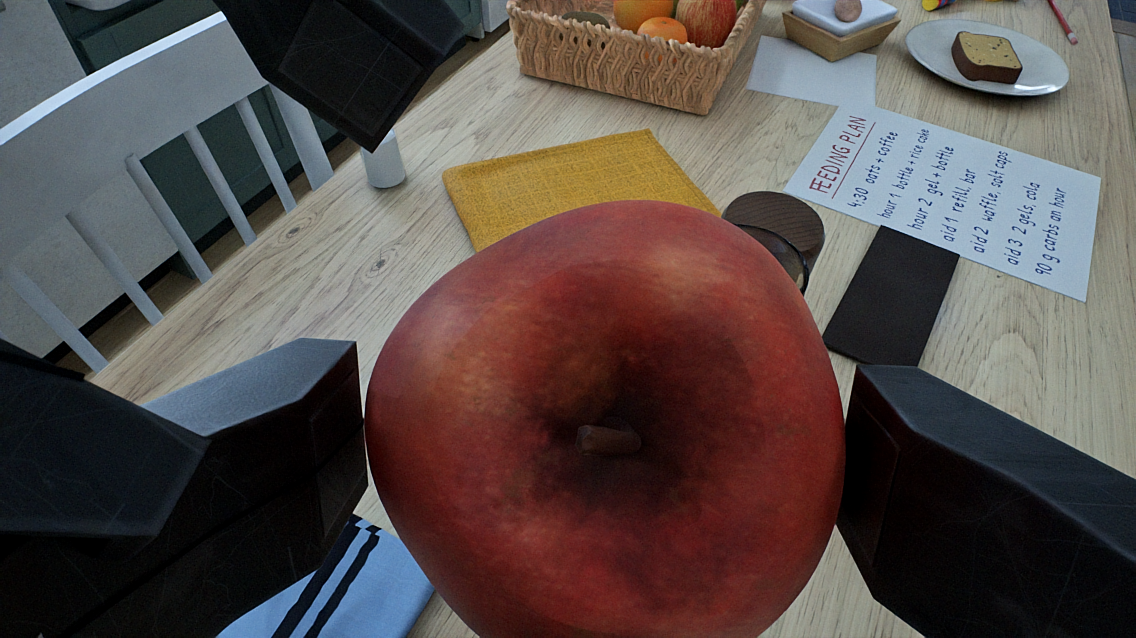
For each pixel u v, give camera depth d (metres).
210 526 0.076
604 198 0.639
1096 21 0.966
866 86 0.815
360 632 0.382
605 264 0.083
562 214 0.099
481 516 0.080
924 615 0.082
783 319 0.085
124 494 0.053
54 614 0.059
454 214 0.638
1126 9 2.831
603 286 0.082
